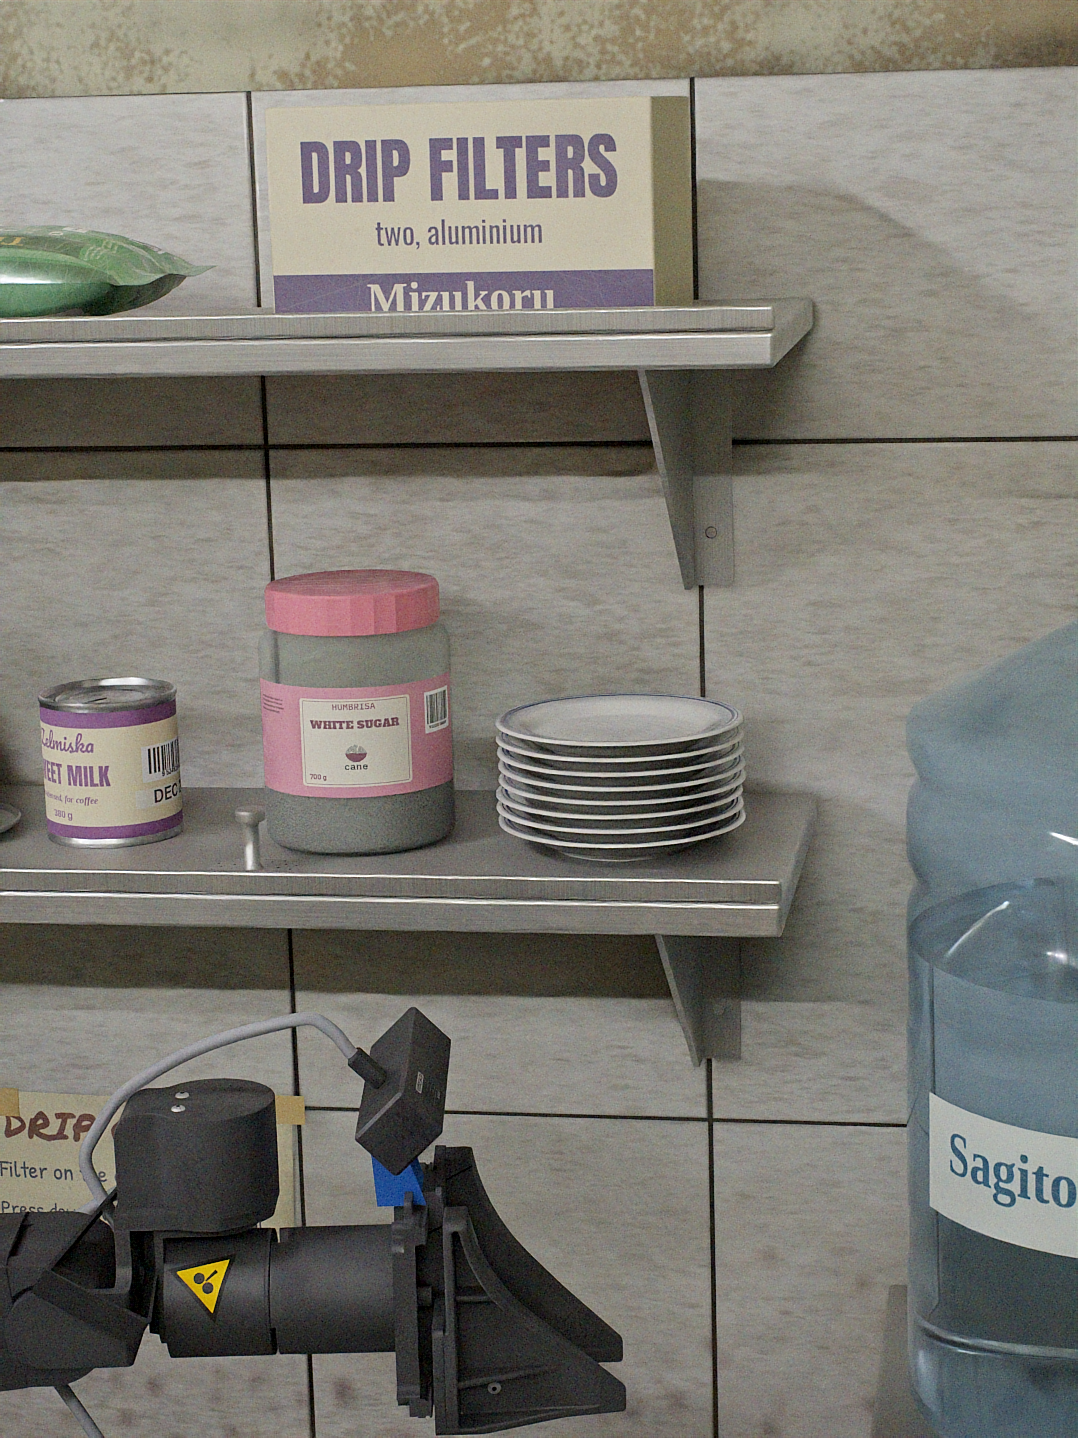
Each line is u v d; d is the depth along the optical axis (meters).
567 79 1.599
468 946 1.714
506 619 1.669
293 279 1.475
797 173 1.590
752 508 1.632
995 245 1.580
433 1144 1.744
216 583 1.693
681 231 1.500
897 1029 1.681
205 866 1.532
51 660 1.720
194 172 1.645
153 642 1.707
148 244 1.550
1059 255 1.576
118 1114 1.772
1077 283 1.578
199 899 1.478
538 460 1.646
